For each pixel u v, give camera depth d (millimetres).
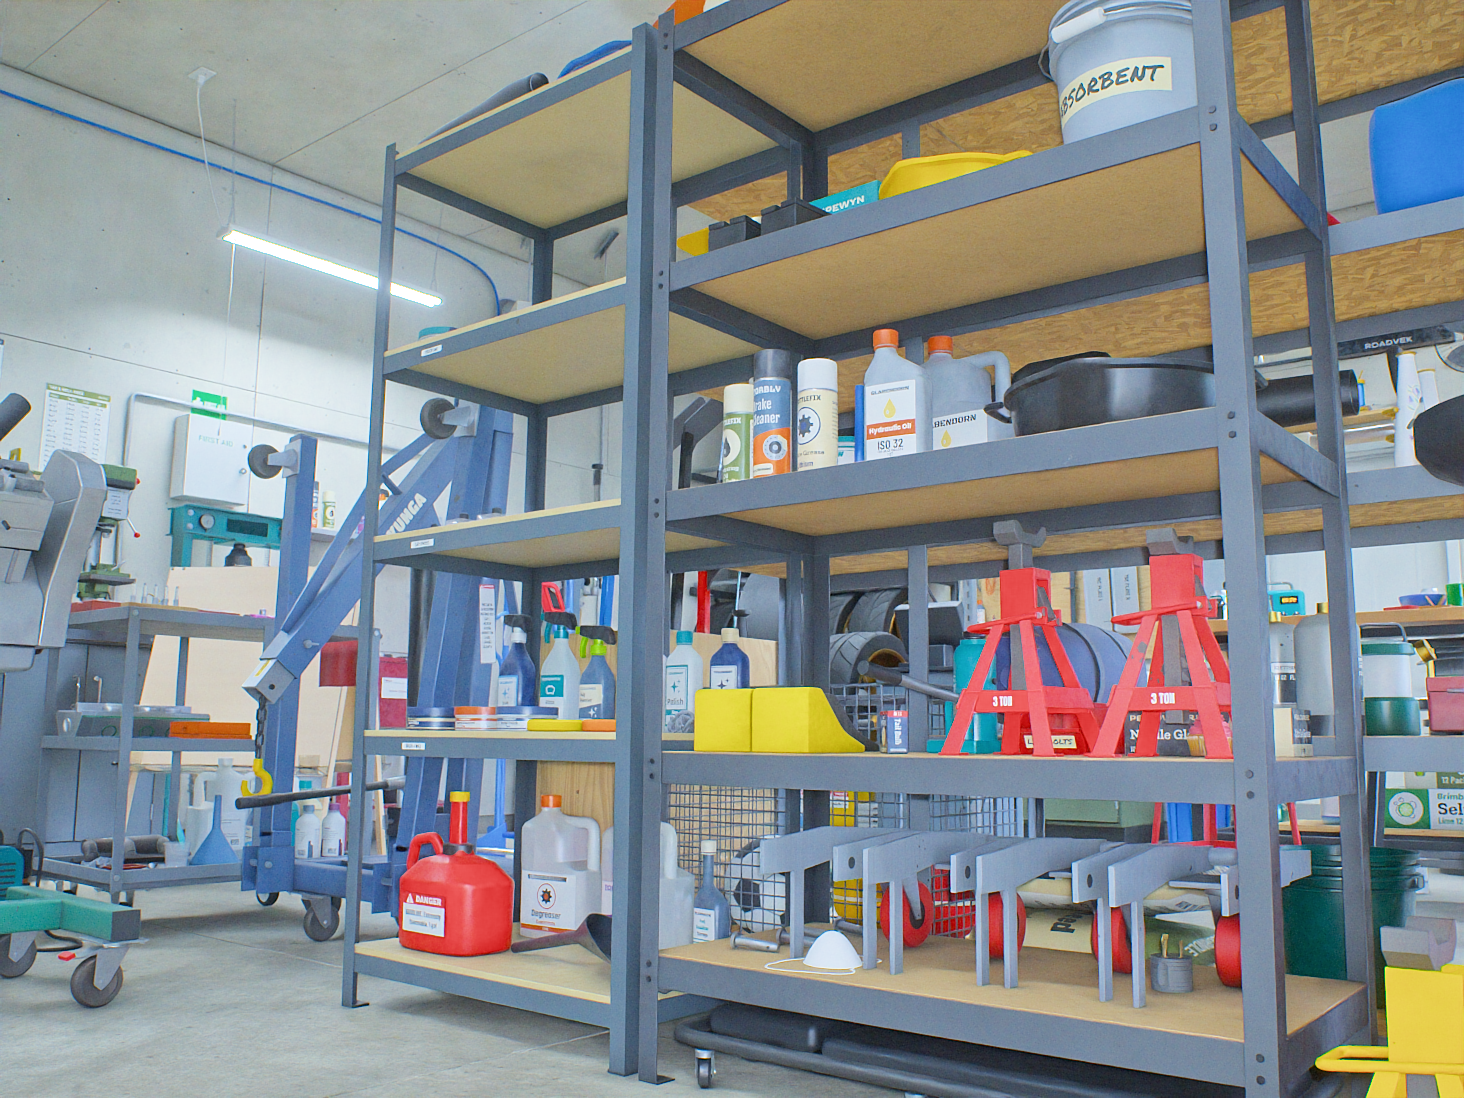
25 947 2701
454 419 3005
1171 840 4573
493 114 2544
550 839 2641
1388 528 2285
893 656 6096
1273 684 2063
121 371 5604
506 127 2598
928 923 2104
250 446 5929
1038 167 1732
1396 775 6296
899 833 1970
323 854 3686
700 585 3009
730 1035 1997
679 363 2713
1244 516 1495
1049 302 2218
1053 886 2241
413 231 6955
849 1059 1838
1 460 2430
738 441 2168
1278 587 6786
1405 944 1169
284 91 5561
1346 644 1842
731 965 1905
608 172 2806
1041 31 2216
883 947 2076
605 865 2482
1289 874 1706
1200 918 3827
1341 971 1970
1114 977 1814
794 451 2520
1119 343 2535
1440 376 6272
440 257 7088
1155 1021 1526
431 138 2707
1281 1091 1394
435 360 2703
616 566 2821
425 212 6873
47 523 2510
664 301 2159
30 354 5298
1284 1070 1408
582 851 2675
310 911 3254
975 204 1792
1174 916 3873
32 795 4531
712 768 1970
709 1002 2182
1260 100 2440
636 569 2133
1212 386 1745
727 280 2210
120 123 5690
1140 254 2067
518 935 2669
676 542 2587
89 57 5260
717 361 2696
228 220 6080
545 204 2979
